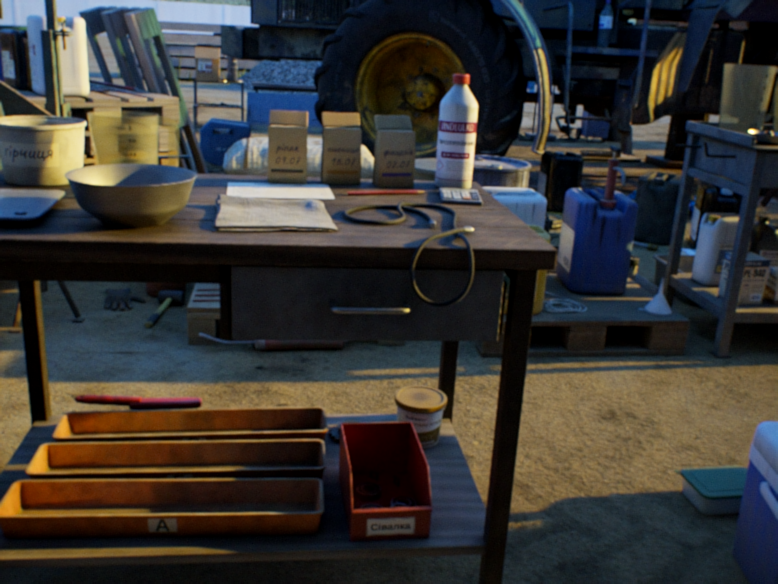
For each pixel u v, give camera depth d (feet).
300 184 5.584
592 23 20.020
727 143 9.812
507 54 16.822
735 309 9.850
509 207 10.187
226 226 4.236
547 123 16.694
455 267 4.180
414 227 4.534
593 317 9.796
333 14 19.326
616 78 18.832
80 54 13.210
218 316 9.459
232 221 4.347
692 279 11.123
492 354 9.619
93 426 5.889
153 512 5.004
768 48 20.821
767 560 5.526
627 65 18.843
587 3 19.853
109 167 4.488
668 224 15.360
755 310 9.980
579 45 20.583
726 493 6.563
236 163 11.204
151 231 4.143
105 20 15.239
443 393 6.065
